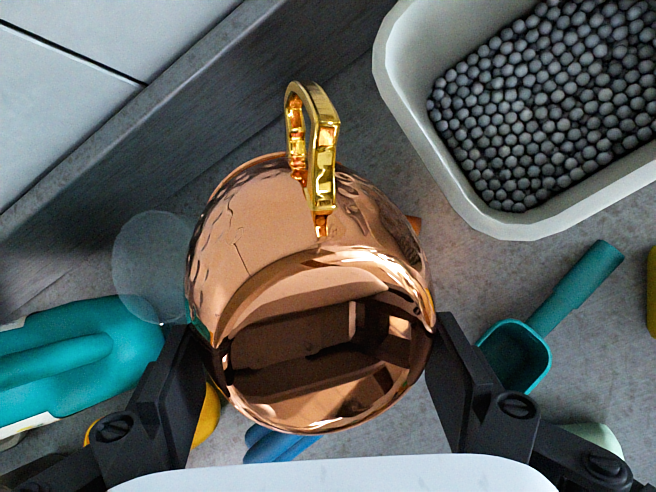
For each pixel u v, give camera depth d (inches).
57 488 4.02
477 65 11.64
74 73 9.83
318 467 3.56
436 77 11.70
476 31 10.70
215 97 11.70
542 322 10.95
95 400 14.35
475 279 12.46
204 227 5.68
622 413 11.28
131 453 4.09
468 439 4.94
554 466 4.13
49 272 17.25
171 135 12.38
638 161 8.17
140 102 11.13
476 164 11.48
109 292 17.53
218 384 5.04
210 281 4.95
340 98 13.71
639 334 11.08
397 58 9.48
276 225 4.82
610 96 10.30
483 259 12.36
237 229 5.07
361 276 4.68
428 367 6.25
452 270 12.68
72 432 18.60
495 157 11.47
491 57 11.44
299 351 4.90
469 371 4.84
